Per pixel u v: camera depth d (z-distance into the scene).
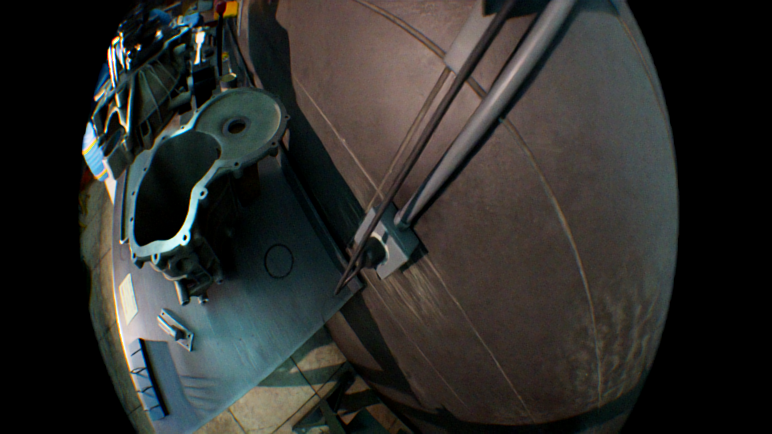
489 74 0.133
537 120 0.116
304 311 0.385
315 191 0.457
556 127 0.104
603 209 0.080
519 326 0.189
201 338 0.223
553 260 0.138
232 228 0.312
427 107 0.193
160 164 0.168
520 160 0.142
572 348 0.122
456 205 0.212
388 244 0.256
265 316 0.334
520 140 0.135
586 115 0.075
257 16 0.404
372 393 1.027
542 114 0.110
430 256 0.269
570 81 0.076
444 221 0.232
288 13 0.289
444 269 0.258
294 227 0.472
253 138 0.297
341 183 0.362
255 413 0.620
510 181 0.156
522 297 0.178
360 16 0.195
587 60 0.053
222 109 0.284
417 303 0.330
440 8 0.132
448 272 0.254
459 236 0.223
